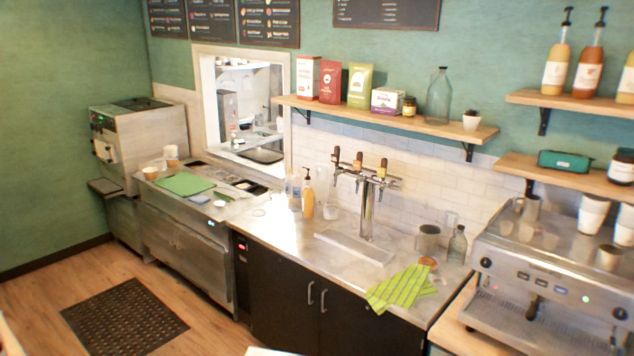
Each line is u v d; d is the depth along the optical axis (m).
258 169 3.130
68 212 3.630
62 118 3.401
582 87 1.528
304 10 2.456
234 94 4.127
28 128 3.231
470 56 1.887
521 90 1.720
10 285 3.335
